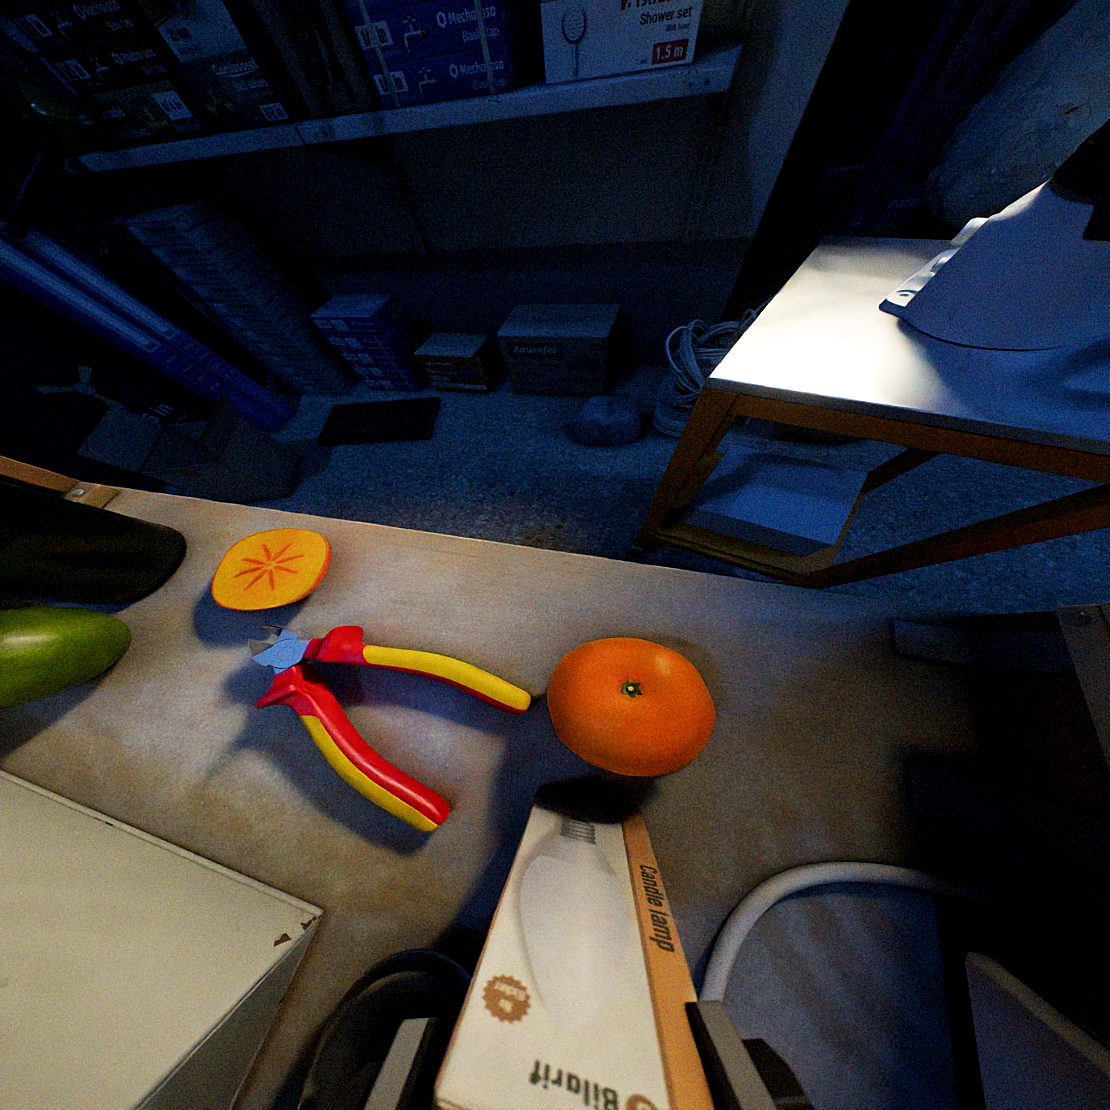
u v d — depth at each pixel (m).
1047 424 0.257
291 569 0.213
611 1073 0.057
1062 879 0.120
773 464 0.728
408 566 0.227
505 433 1.301
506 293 1.227
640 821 0.141
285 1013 0.133
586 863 0.110
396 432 1.370
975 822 0.135
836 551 0.728
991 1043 0.095
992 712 0.153
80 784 0.183
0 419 1.032
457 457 1.267
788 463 0.724
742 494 0.700
